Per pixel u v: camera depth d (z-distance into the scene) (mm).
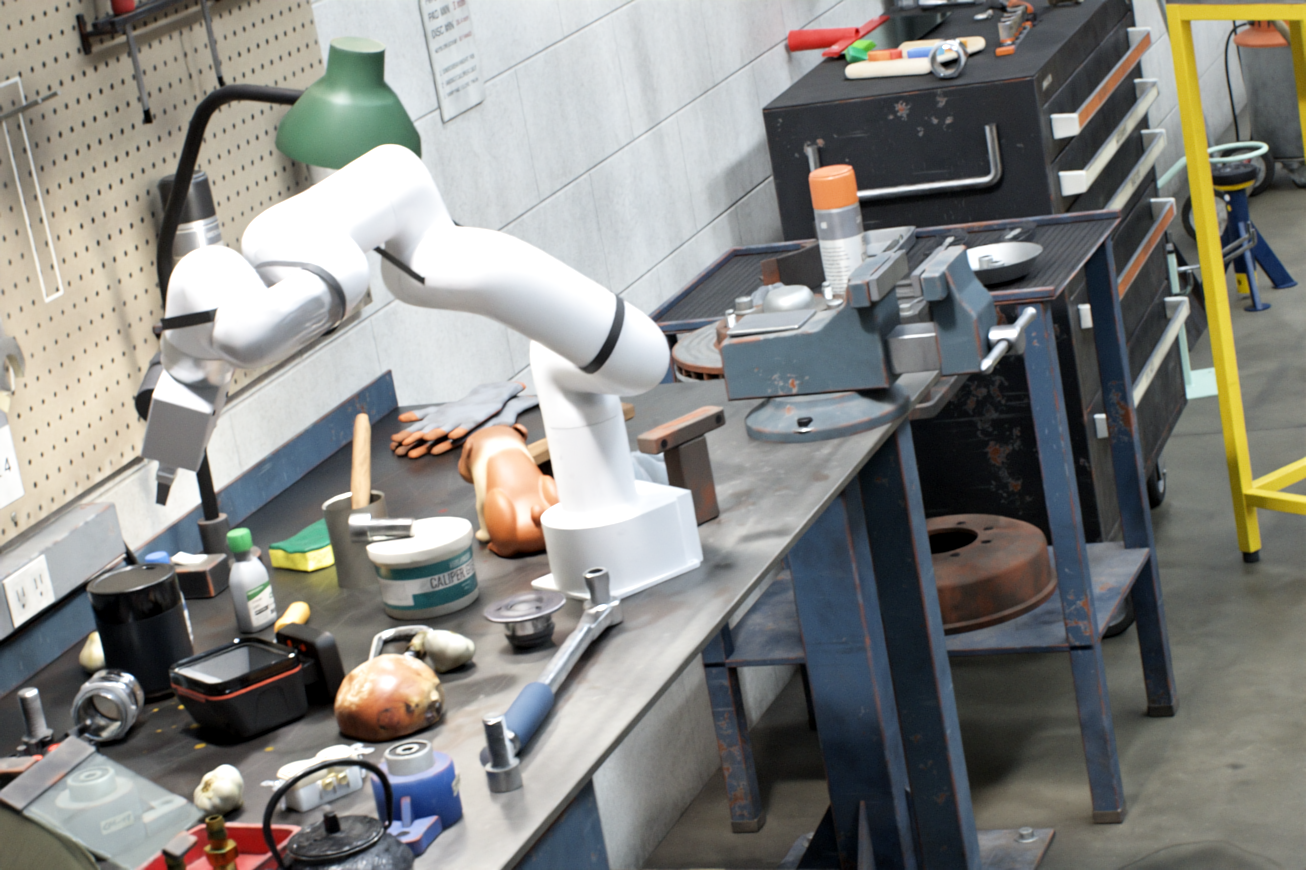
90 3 3583
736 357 3746
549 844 2831
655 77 5217
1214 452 6432
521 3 4736
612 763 4853
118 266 3597
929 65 5275
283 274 3002
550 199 4784
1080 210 5426
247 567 3363
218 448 3815
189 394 3004
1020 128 5207
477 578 3417
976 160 5246
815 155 5305
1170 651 5411
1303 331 7171
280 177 3964
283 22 4000
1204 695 5195
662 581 3290
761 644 4949
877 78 5406
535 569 3410
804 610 4516
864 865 4555
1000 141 5224
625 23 5112
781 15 5817
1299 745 4930
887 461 3901
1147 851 4656
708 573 3290
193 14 3794
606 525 3255
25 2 3461
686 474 3434
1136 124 5728
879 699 4525
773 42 5766
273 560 3585
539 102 4772
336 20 4179
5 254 3390
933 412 4275
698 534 3425
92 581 3230
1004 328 3663
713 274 5086
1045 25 5611
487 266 3036
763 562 3292
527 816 2738
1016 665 5478
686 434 3430
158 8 3624
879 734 4536
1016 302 4568
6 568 3315
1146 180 5990
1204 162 5576
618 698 2979
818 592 4500
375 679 2985
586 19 4963
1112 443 5026
